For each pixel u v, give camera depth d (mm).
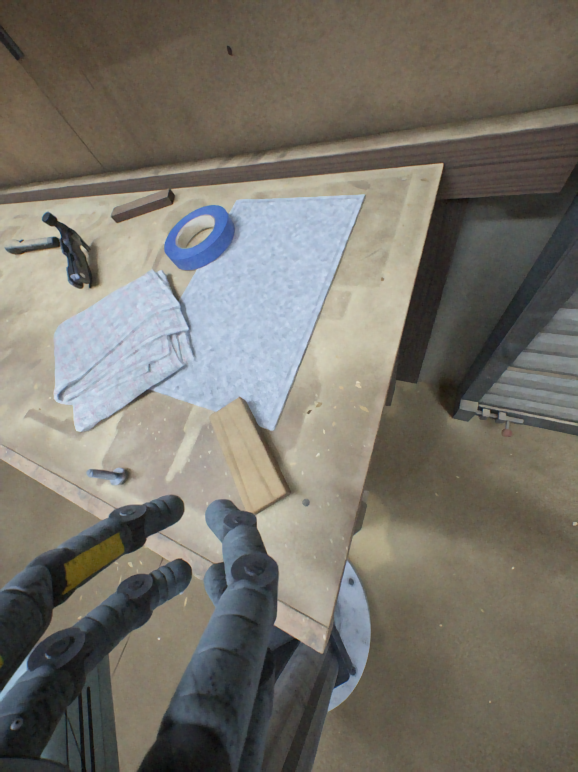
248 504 283
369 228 414
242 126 510
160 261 537
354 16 353
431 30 343
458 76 369
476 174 425
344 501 278
